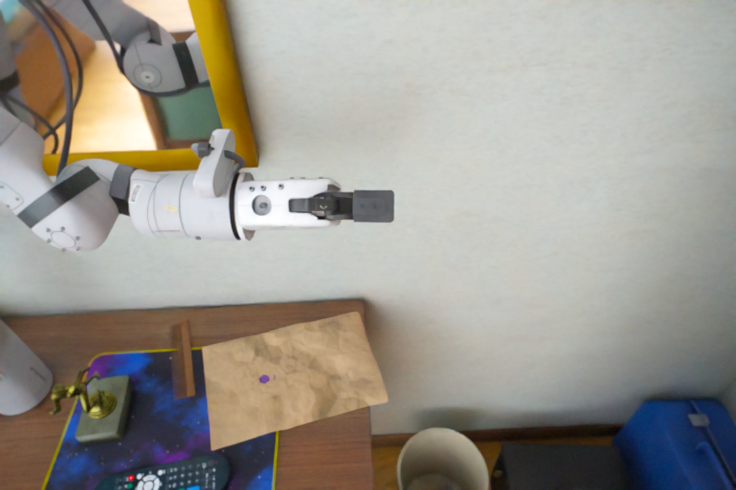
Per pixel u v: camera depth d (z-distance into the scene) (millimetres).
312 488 775
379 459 1537
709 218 899
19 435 844
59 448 824
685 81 700
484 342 1168
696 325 1150
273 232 877
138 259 912
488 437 1541
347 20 617
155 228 541
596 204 862
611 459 1309
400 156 770
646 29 644
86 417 830
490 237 910
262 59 649
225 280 965
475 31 635
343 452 810
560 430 1523
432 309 1064
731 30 651
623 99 716
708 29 649
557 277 1003
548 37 645
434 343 1162
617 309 1092
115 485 763
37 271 923
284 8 604
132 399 876
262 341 945
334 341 930
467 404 1397
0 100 651
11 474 803
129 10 577
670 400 1317
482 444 1561
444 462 1448
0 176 497
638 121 744
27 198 510
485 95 700
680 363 1274
